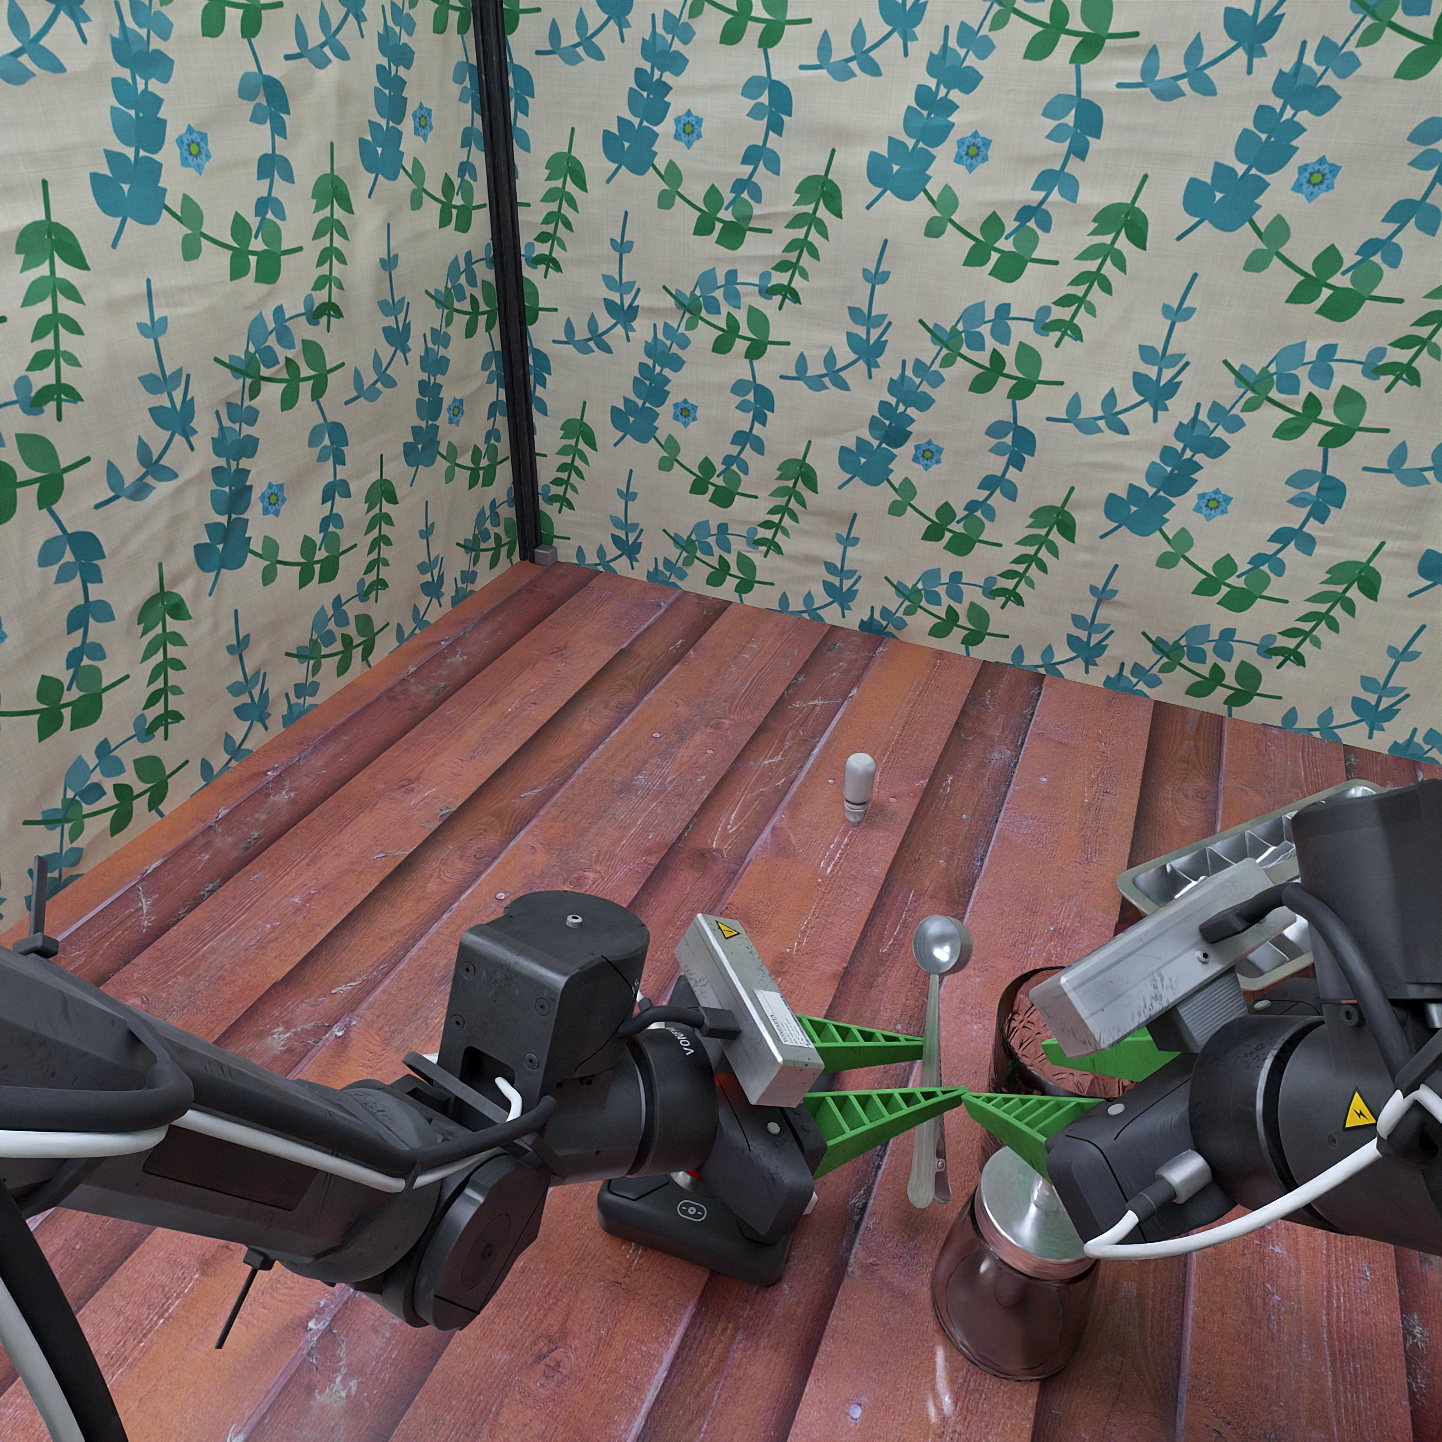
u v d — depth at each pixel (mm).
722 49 840
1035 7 744
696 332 973
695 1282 521
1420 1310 519
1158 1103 331
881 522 997
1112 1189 324
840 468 985
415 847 779
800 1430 468
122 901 724
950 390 907
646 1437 464
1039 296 840
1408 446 790
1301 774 887
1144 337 825
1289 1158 288
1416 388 769
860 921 730
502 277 1006
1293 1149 286
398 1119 324
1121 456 878
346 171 804
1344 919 273
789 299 923
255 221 739
